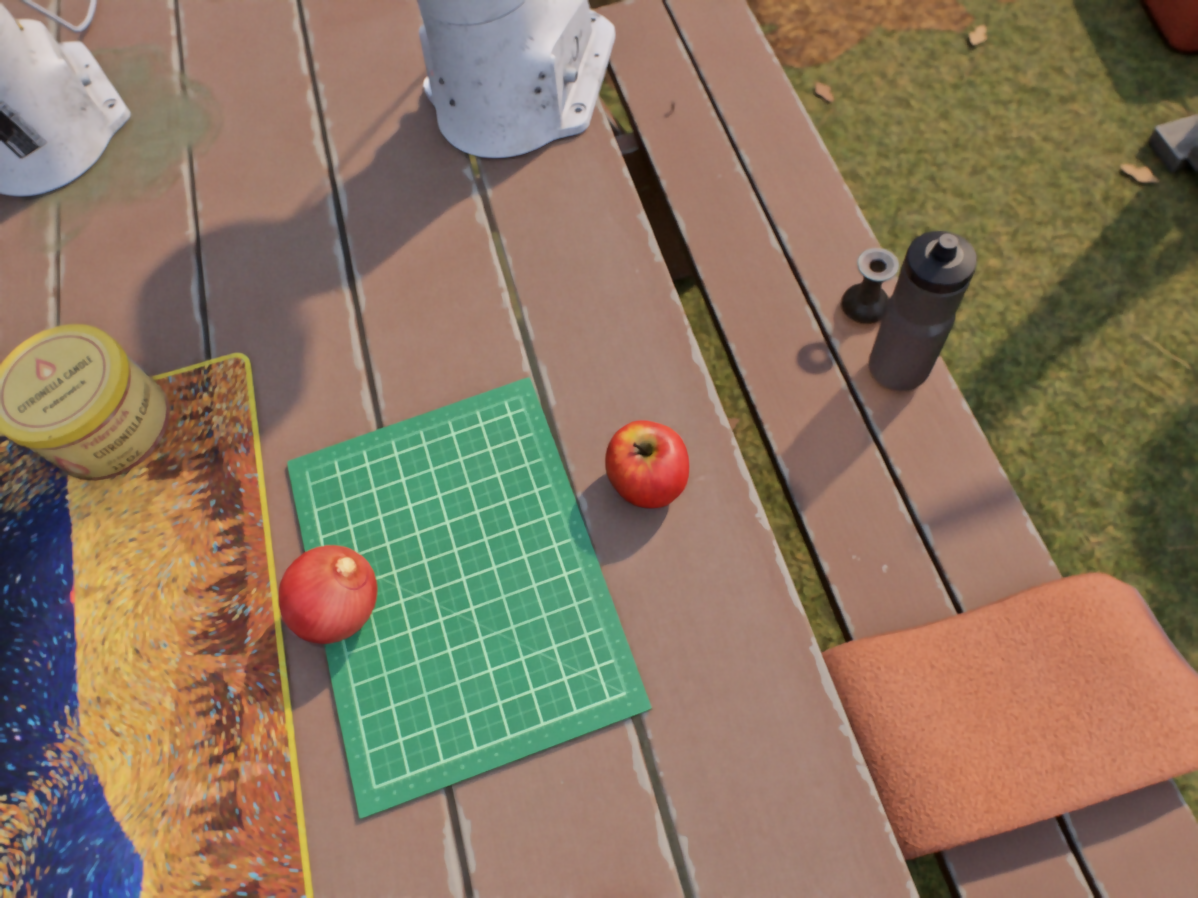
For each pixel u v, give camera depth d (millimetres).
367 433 760
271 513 741
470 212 866
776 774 615
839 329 1120
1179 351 1545
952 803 817
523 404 758
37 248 900
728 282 1168
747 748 624
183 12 1042
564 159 884
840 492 1024
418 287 832
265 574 712
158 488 757
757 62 1339
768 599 669
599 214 849
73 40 1040
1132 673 863
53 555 738
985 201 1725
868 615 959
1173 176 1709
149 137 953
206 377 803
